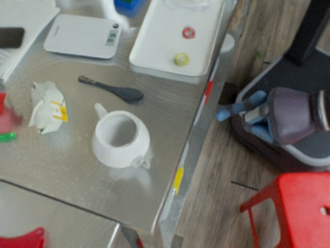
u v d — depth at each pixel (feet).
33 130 2.573
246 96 4.837
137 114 2.617
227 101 5.614
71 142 2.509
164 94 2.707
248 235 4.652
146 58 2.892
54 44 2.943
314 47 5.072
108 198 2.278
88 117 2.617
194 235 4.672
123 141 2.473
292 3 6.970
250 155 5.262
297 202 3.385
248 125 1.764
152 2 3.201
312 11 4.367
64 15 3.125
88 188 2.320
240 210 4.810
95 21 3.074
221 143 5.387
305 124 1.550
